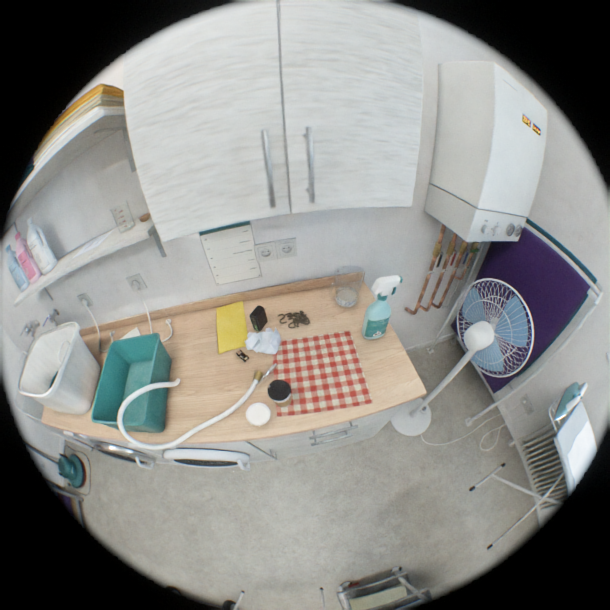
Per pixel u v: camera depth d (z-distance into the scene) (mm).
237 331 865
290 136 360
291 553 739
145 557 443
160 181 347
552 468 525
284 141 366
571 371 643
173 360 764
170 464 1117
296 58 229
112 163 429
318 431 757
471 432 1208
